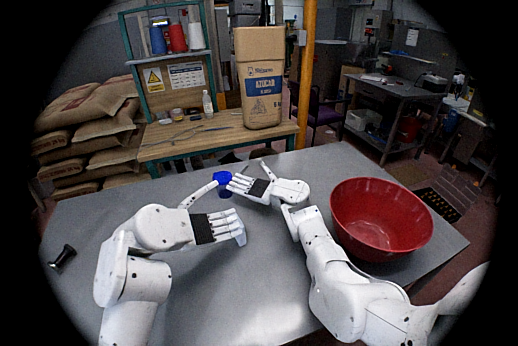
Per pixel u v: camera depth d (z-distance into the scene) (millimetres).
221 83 2024
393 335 229
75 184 1658
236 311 496
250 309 499
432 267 558
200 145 1052
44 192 1998
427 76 1917
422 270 554
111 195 846
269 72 1016
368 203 693
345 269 408
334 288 330
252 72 990
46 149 1339
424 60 2009
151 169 1058
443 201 1810
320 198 807
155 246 312
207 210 769
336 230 570
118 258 271
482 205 1802
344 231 513
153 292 296
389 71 2431
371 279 390
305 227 529
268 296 524
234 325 470
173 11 5216
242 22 981
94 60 2201
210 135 1137
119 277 257
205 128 1213
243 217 739
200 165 1459
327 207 768
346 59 2916
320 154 1063
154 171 1071
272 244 648
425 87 1976
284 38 947
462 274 1283
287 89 4991
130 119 1529
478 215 1705
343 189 661
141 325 274
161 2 4967
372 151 2630
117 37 2158
